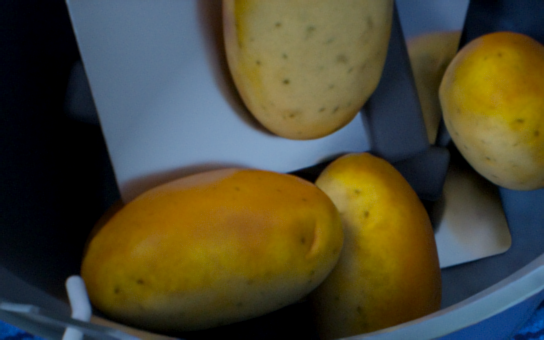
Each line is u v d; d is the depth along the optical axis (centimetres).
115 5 59.3
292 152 62.3
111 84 59.7
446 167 65.7
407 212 60.6
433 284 61.9
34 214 61.3
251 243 54.8
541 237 68.6
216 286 54.6
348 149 63.0
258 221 55.0
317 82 56.9
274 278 55.6
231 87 61.1
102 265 54.5
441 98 63.0
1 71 61.3
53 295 51.1
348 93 58.1
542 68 61.5
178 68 60.4
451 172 69.1
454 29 65.4
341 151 62.9
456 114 61.6
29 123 63.6
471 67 60.7
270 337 67.5
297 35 55.3
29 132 63.5
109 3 59.2
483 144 61.4
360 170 60.3
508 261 68.3
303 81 56.7
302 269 56.3
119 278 54.0
